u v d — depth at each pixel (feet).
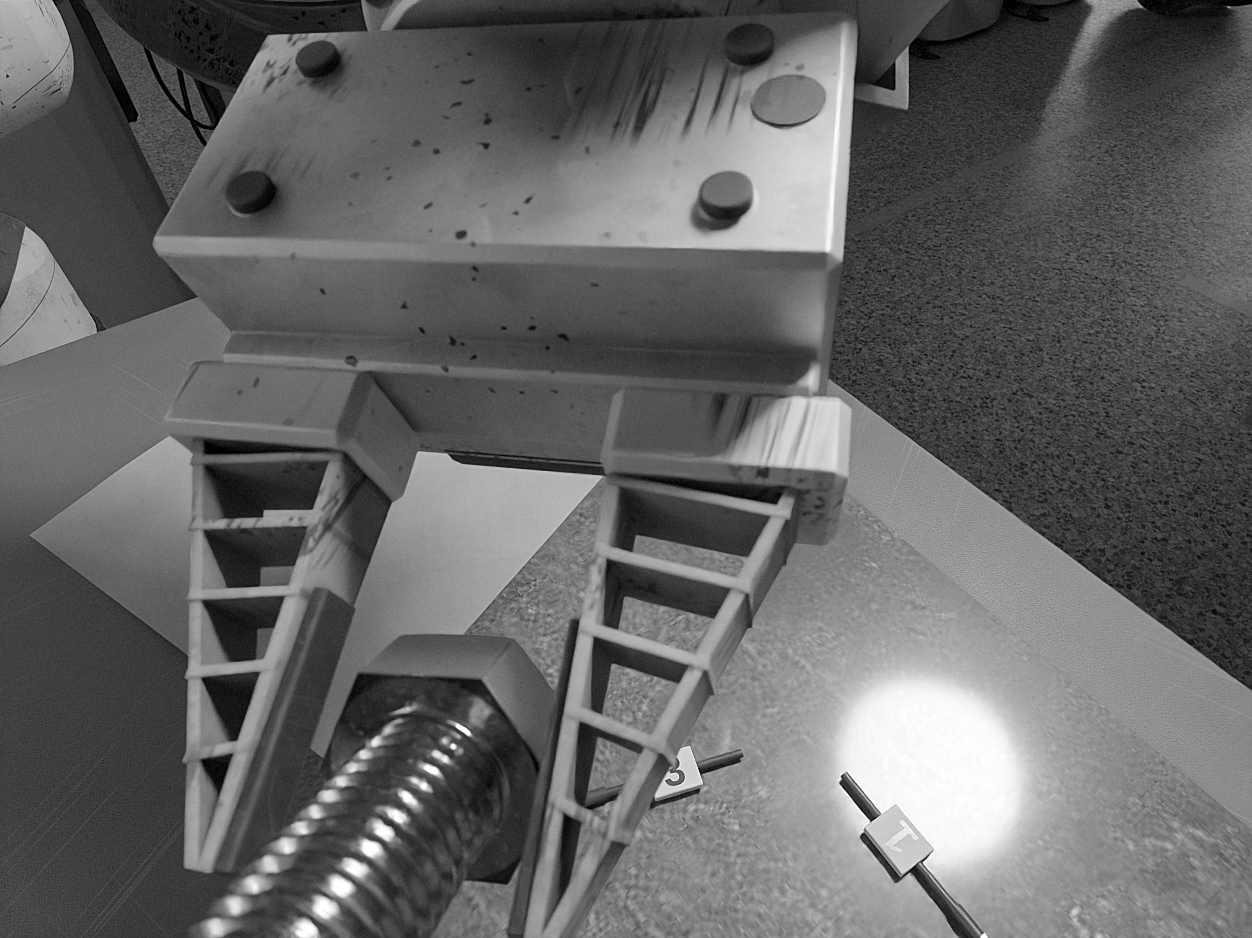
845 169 0.294
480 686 0.311
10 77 1.482
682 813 0.939
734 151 0.301
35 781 1.001
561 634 1.107
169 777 0.998
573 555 1.198
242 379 0.357
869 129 0.473
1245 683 3.810
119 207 5.073
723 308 0.301
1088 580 1.149
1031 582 1.150
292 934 0.217
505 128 0.328
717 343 0.321
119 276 5.300
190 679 0.309
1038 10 9.525
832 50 0.319
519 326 0.334
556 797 0.269
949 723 1.002
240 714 0.328
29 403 1.489
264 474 0.355
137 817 0.966
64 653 1.124
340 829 0.256
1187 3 9.120
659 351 0.332
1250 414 3.781
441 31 0.366
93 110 4.737
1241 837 0.901
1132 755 0.968
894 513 1.244
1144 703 1.021
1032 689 1.029
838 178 0.289
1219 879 0.873
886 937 0.846
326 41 0.366
